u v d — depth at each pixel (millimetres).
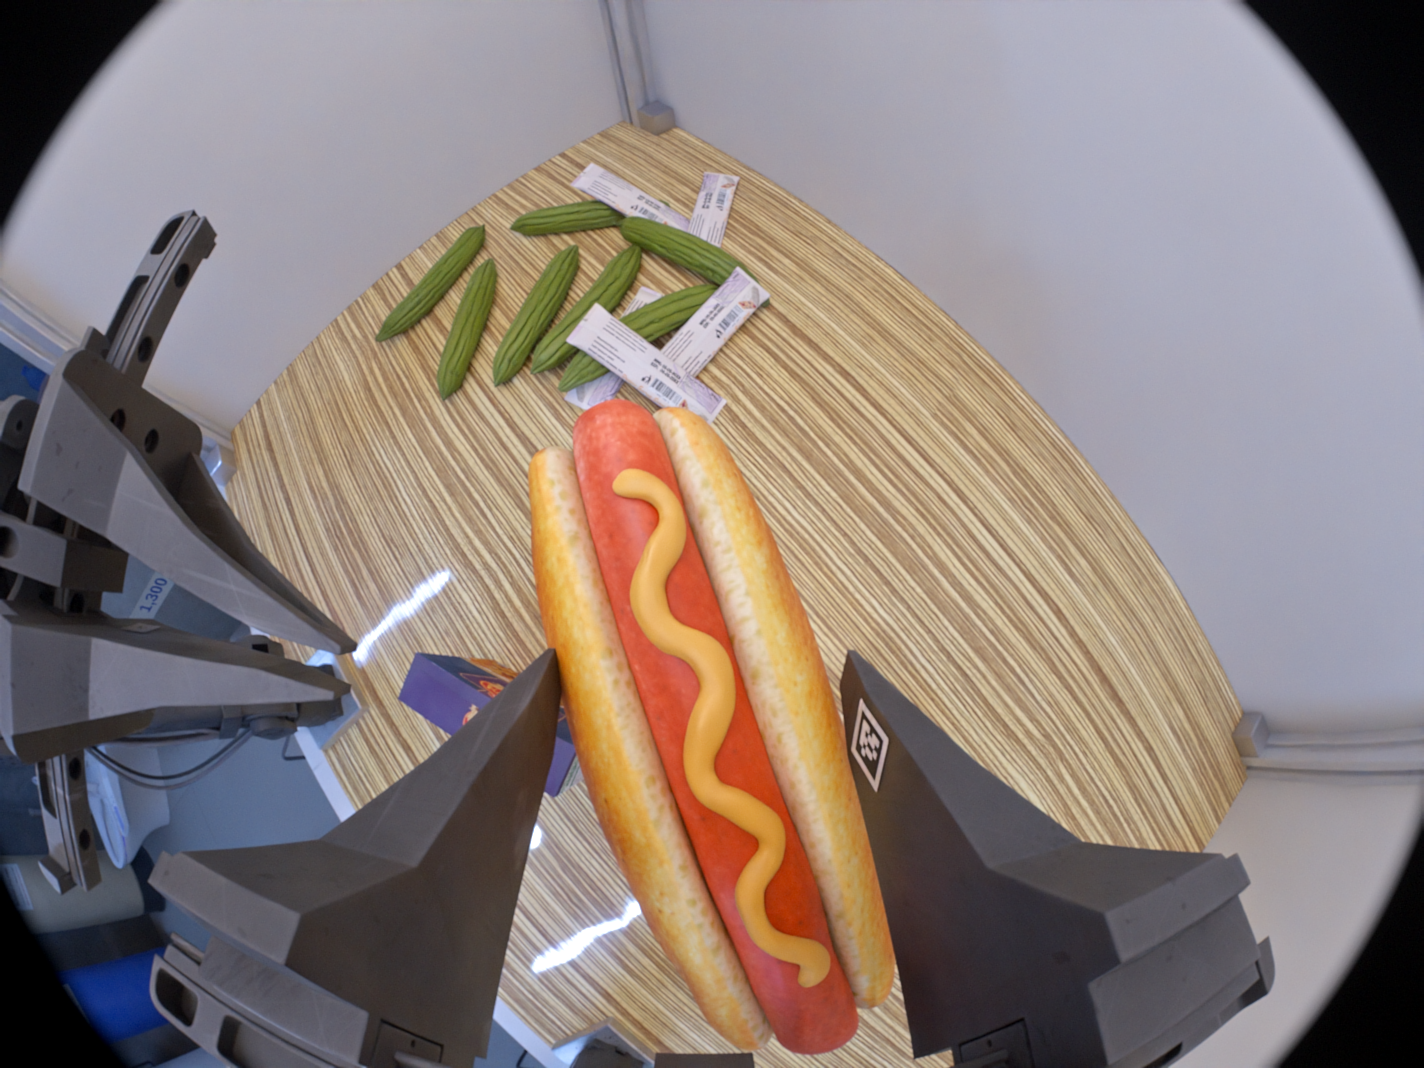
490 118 480
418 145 447
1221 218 170
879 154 399
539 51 430
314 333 552
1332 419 161
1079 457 455
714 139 566
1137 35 118
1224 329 223
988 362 484
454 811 62
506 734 79
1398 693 129
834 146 433
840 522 457
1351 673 196
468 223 577
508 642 452
